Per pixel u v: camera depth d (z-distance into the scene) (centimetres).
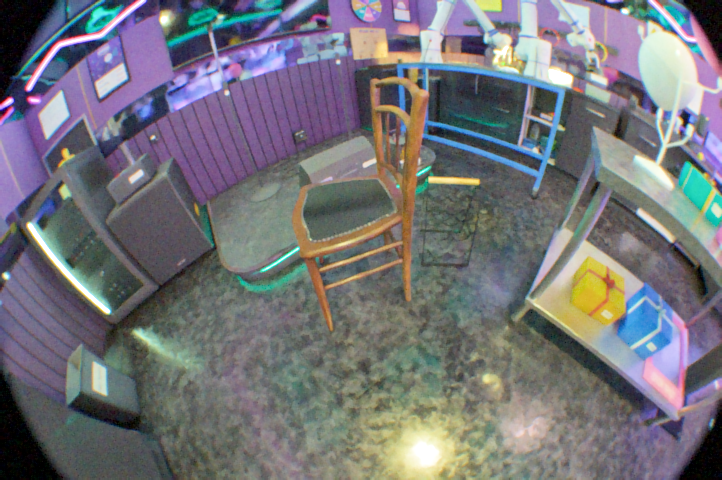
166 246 103.0
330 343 83.0
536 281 68.6
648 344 27.8
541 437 40.7
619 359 35.9
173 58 78.1
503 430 48.1
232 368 74.6
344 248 57.6
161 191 88.4
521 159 178.2
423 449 49.8
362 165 133.5
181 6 54.8
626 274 57.3
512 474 34.1
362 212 65.0
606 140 39.8
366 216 63.6
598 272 52.2
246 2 85.0
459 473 40.5
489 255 104.9
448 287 95.6
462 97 183.7
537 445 39.0
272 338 85.6
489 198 138.6
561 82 112.7
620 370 33.4
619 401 33.3
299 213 68.7
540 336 69.9
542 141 169.7
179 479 28.9
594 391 43.5
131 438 24.8
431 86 196.7
